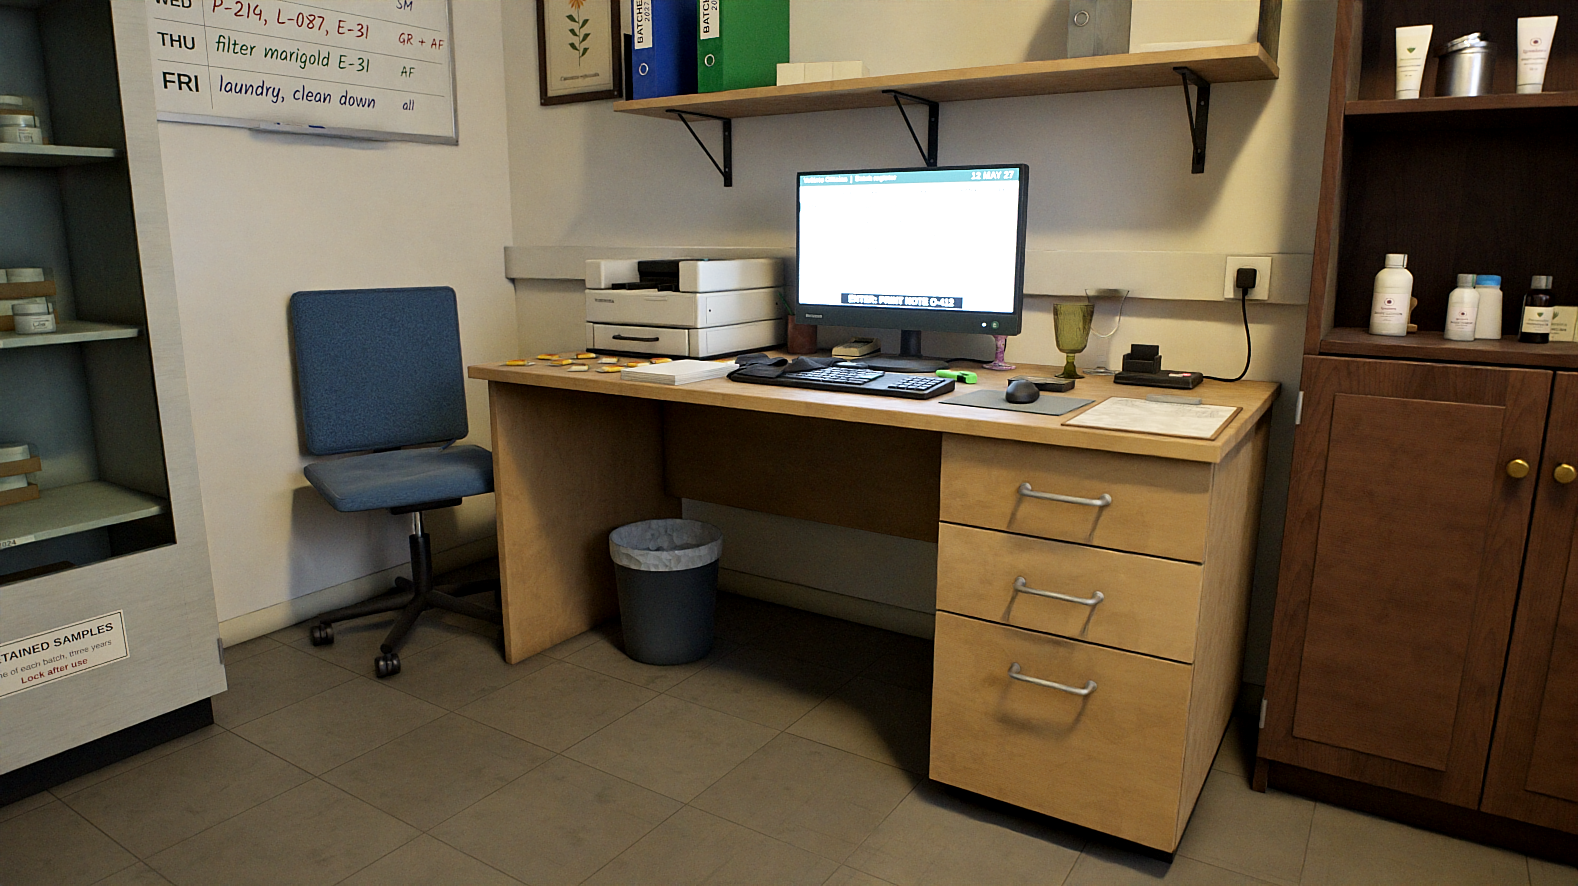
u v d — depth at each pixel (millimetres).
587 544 2589
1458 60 1585
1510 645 1563
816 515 2563
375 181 2720
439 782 1886
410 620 2451
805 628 2640
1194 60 1724
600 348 2444
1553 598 1518
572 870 1624
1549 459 1490
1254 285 1943
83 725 1826
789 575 2788
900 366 2130
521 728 2098
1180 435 1439
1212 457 1399
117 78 1755
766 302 2490
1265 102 1933
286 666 2394
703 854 1668
